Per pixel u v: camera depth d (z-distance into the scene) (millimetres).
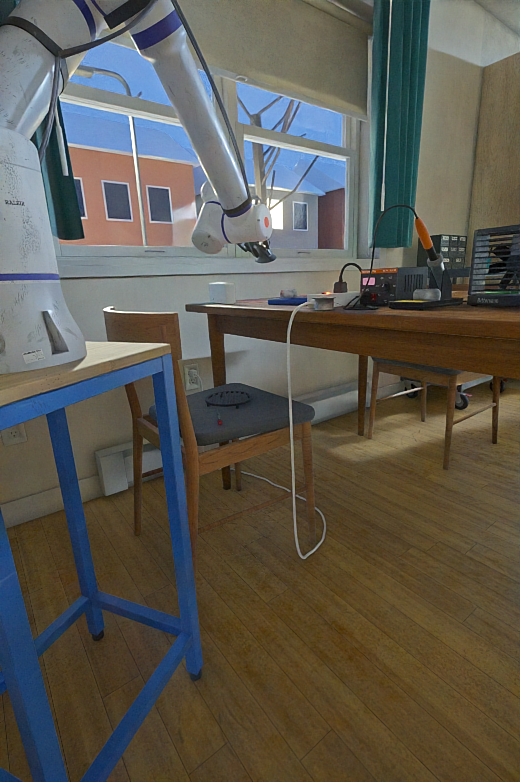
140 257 1666
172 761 695
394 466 1732
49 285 522
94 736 739
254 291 1851
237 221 1116
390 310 842
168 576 1135
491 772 662
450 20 2323
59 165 1252
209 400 1258
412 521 1342
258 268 1830
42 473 1441
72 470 827
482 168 2736
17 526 1405
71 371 475
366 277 979
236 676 840
